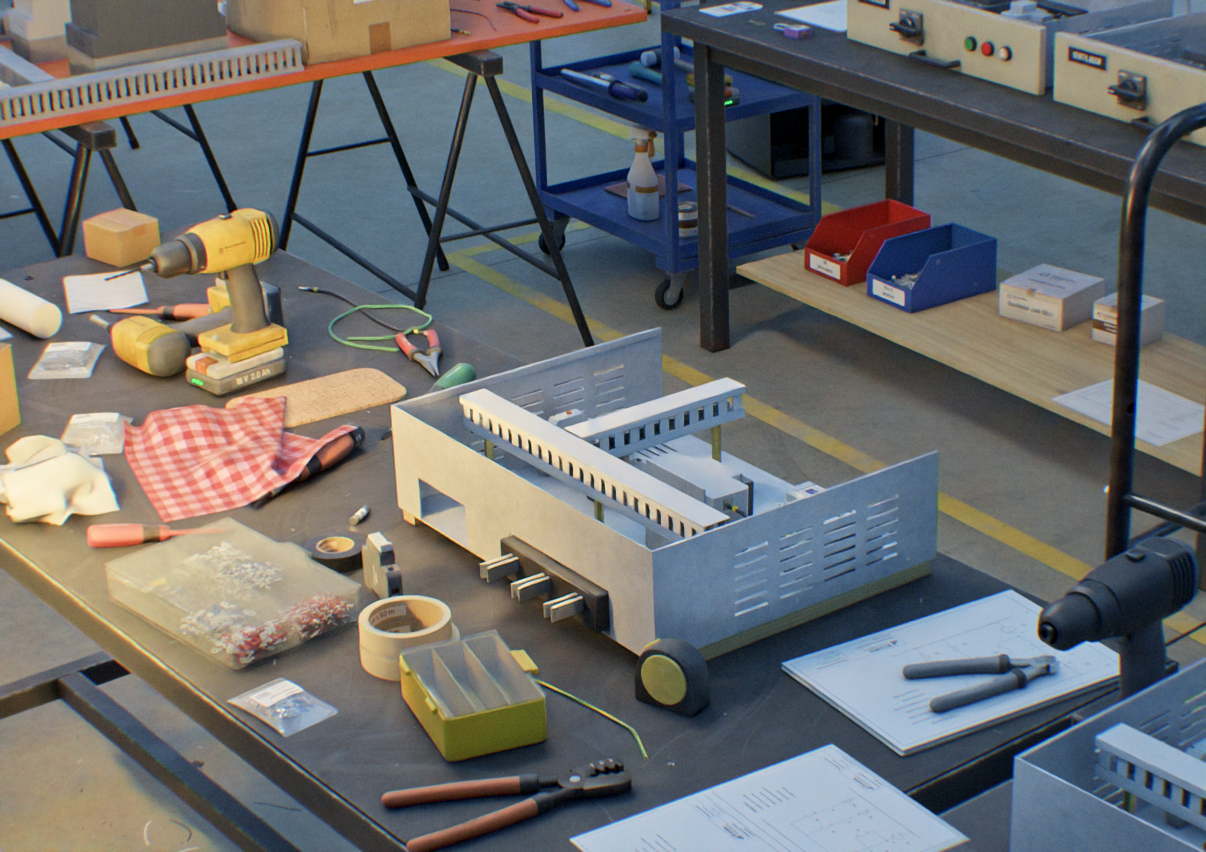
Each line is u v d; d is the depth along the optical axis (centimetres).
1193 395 480.9
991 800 227.2
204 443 311.2
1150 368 494.7
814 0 543.8
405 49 516.1
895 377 547.2
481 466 269.5
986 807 226.1
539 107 619.0
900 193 581.9
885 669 249.8
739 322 582.6
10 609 457.3
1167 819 218.2
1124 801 218.6
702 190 551.8
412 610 260.0
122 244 376.1
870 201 664.1
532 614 265.7
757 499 286.0
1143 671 225.5
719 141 546.9
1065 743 210.0
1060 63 458.3
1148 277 601.4
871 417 526.8
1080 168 447.6
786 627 260.0
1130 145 434.4
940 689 245.5
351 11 507.2
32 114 480.5
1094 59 450.1
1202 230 633.0
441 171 703.9
